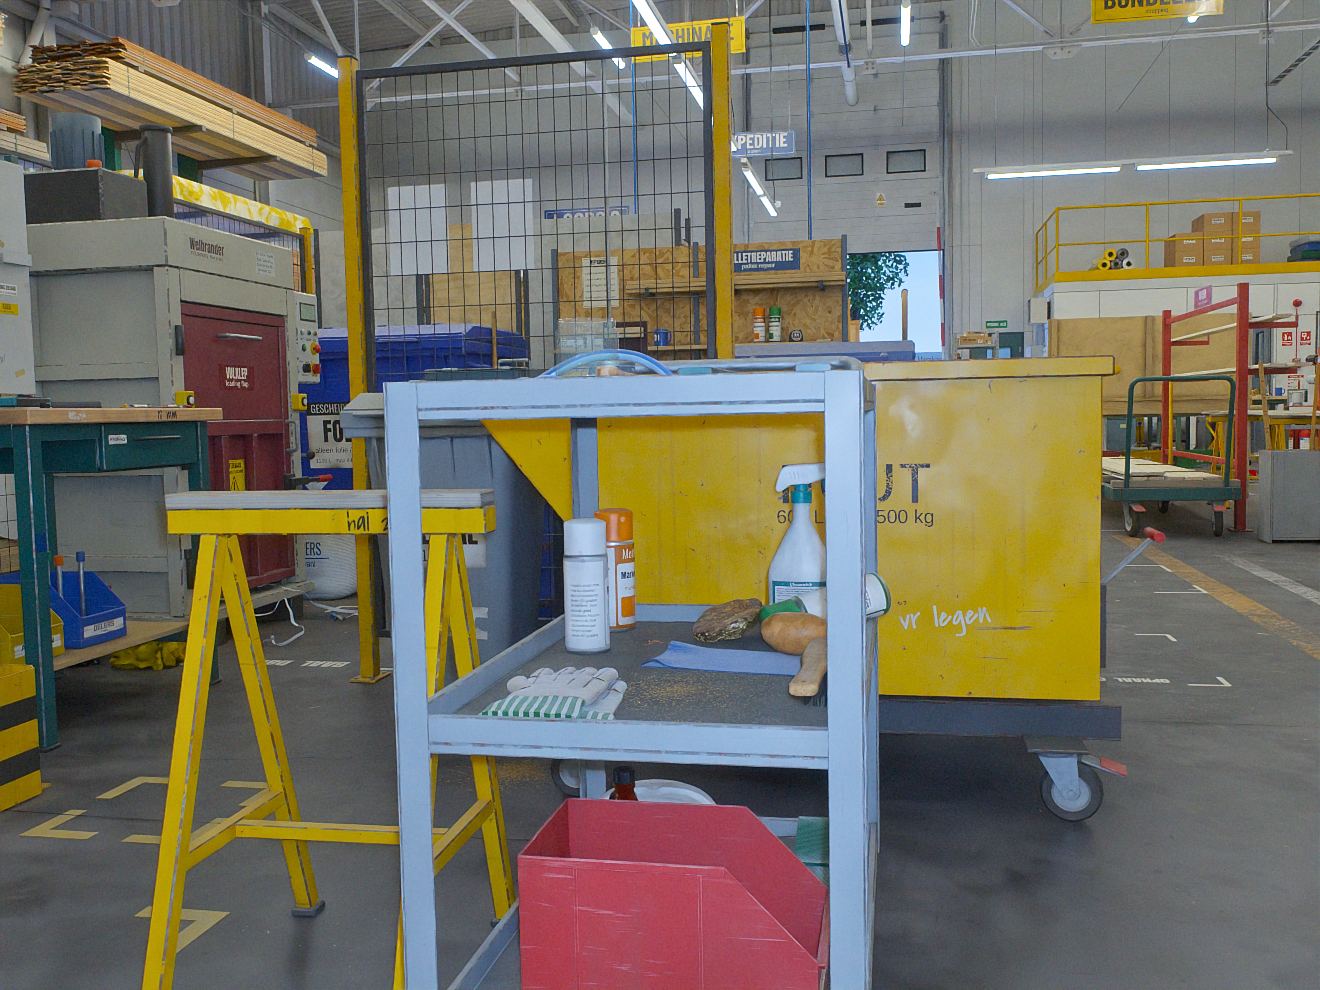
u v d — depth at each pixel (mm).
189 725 1677
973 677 2386
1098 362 2274
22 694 2658
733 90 20696
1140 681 3601
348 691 3692
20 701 2651
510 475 3088
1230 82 19089
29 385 3925
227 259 4615
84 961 1873
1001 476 2348
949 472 2367
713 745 1214
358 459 3797
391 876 2195
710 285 3541
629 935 1358
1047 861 2202
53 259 4323
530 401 1227
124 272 4351
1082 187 19654
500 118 21578
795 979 1322
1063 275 17286
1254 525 8024
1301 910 1968
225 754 3022
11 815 2582
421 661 1269
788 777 2738
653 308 6608
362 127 3728
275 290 4972
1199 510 9209
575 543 1717
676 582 2497
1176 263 17339
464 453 3075
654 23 7932
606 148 3596
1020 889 2078
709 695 1463
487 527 1680
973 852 2254
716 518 2470
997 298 20053
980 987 1730
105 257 4279
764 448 2439
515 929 1629
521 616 3234
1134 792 2582
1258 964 1783
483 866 2235
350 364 3779
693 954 1344
